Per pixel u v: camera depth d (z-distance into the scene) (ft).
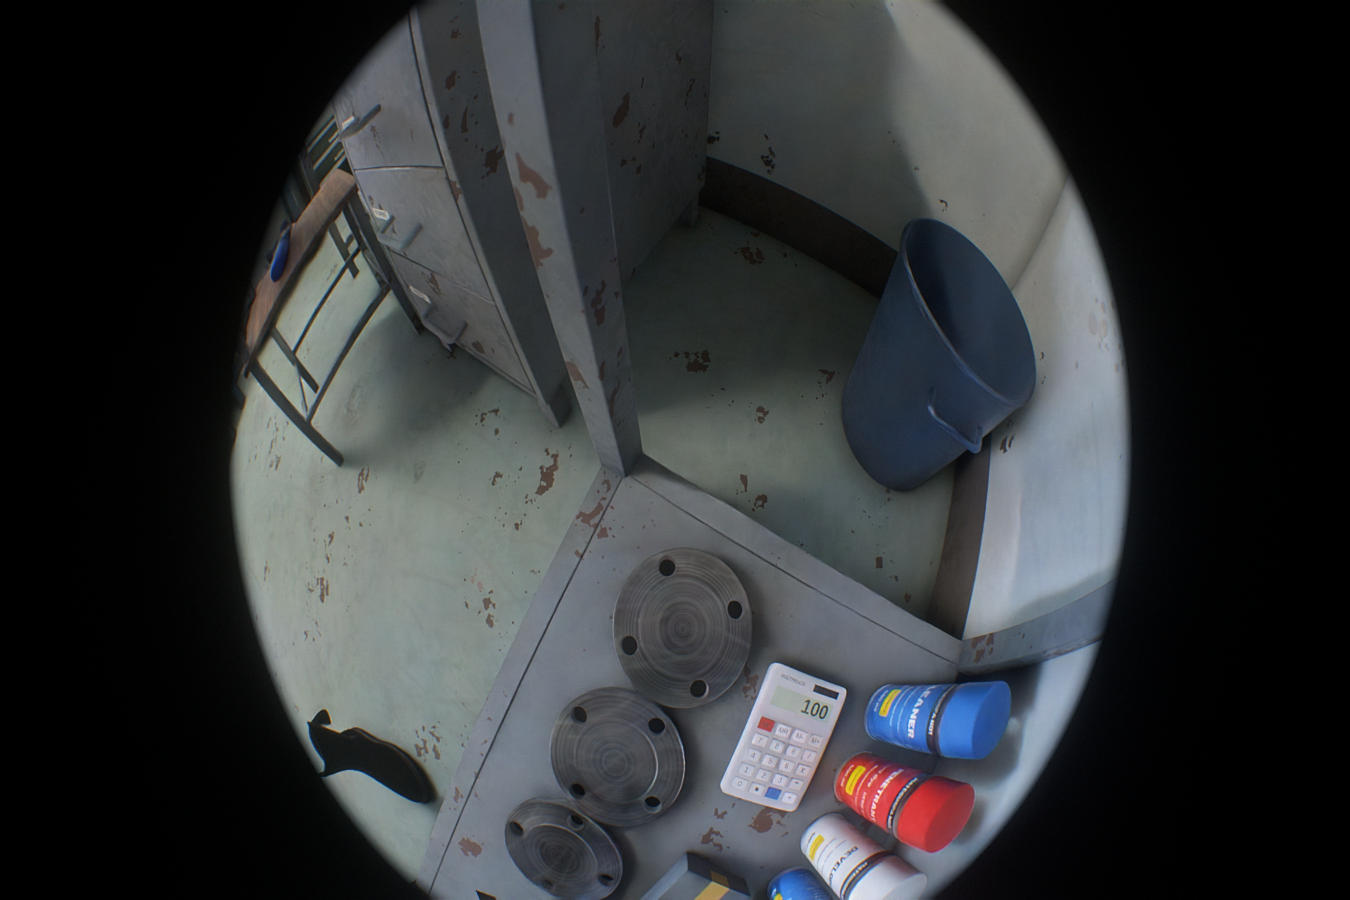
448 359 2.639
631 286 2.850
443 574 2.089
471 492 2.284
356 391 2.559
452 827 0.963
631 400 1.289
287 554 1.951
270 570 1.835
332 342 2.795
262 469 2.225
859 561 2.170
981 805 0.644
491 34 0.313
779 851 1.025
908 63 1.275
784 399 2.536
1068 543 0.853
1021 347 1.461
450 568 2.107
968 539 1.867
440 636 1.948
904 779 0.760
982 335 1.831
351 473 2.291
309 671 1.604
